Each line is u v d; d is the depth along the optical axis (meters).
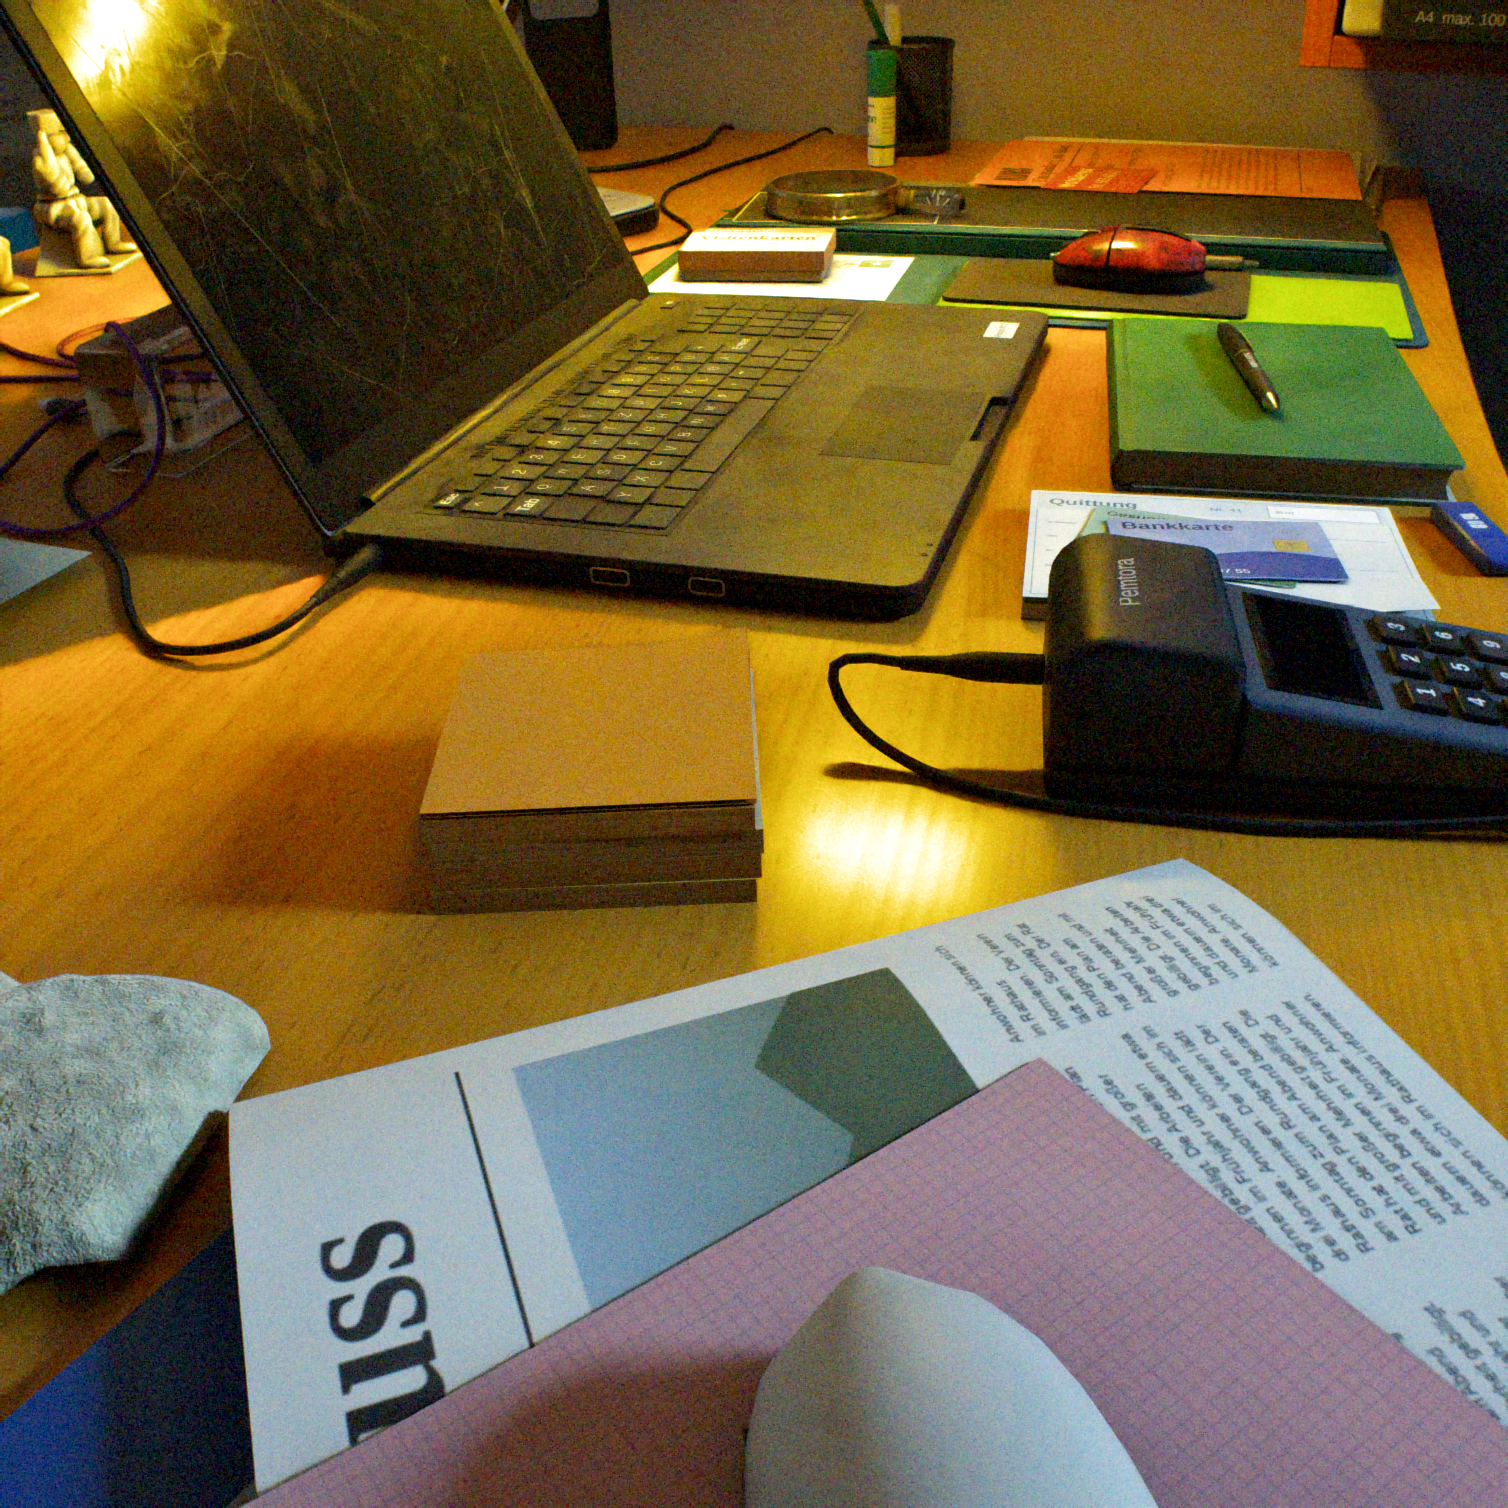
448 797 0.393
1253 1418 0.243
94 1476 0.258
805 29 1.457
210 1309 0.289
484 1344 0.263
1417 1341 0.256
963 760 0.464
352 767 0.472
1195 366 0.732
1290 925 0.389
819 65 1.470
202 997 0.347
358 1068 0.355
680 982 0.378
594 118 1.431
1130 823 0.432
